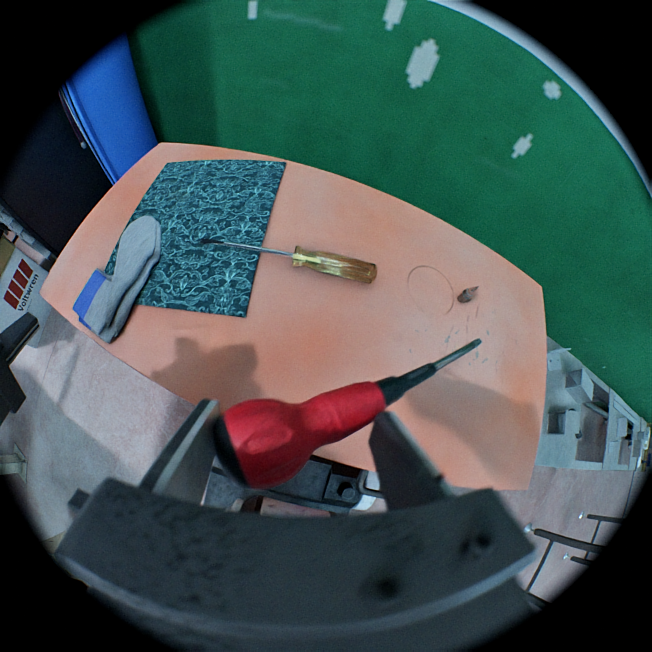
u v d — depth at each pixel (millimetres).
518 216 445
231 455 71
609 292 416
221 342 299
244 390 285
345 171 555
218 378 284
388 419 96
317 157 537
